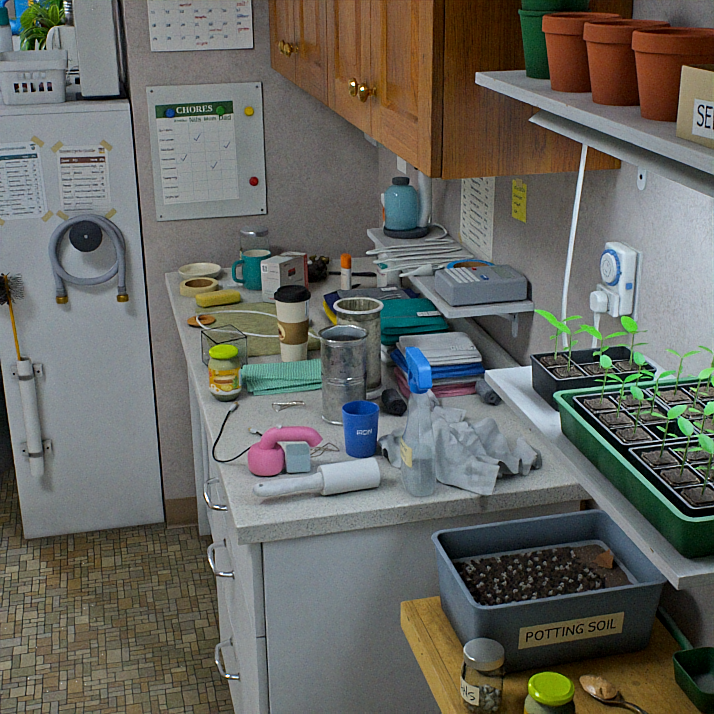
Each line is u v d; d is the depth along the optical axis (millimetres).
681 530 1188
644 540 1239
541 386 1603
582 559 1807
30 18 4467
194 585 3244
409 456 1919
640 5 1682
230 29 3061
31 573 3313
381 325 2492
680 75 1181
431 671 1683
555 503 1991
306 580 1933
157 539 3489
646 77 1204
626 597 1646
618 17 1393
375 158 3294
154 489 3543
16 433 3369
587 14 1457
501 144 1729
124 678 2847
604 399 1469
